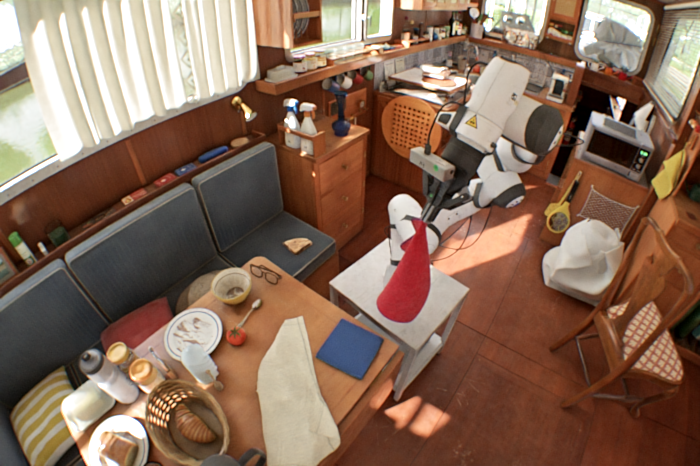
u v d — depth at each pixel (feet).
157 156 4.296
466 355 5.285
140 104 3.718
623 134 5.291
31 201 2.955
